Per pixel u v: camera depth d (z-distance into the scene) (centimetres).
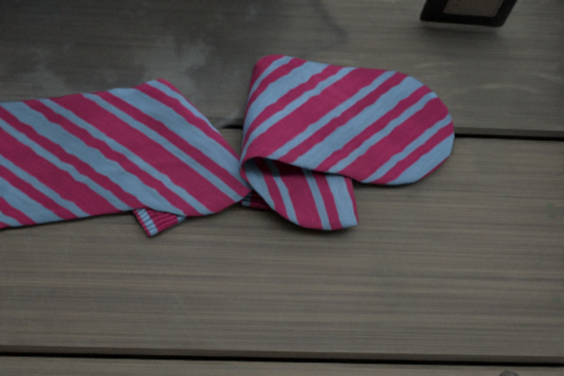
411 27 77.9
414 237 73.2
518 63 77.8
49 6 75.6
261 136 70.9
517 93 77.1
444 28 78.1
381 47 77.2
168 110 72.9
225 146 72.4
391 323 71.2
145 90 73.5
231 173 71.8
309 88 73.9
